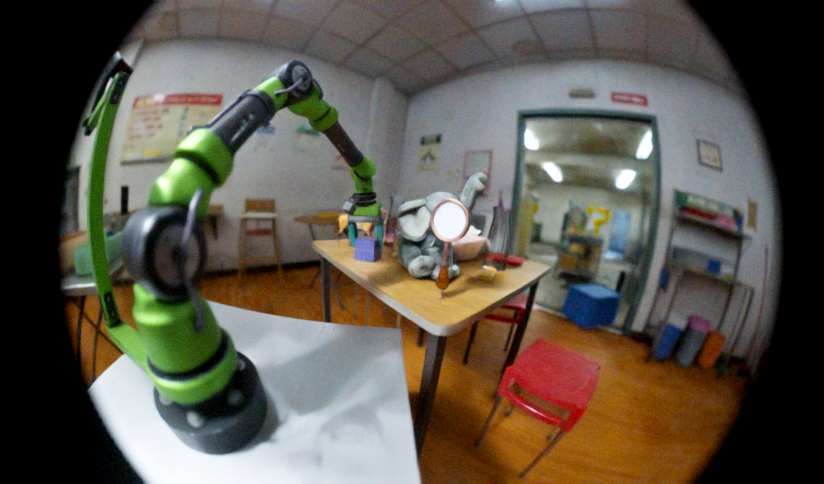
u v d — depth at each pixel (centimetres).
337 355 33.4
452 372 113.3
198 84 105.2
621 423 54.8
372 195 56.0
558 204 876.1
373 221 58.5
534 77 181.7
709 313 68.4
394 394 26.8
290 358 29.6
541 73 174.7
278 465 11.5
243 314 37.7
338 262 59.3
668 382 64.4
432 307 37.9
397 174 345.3
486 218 247.9
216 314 33.9
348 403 23.7
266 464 11.0
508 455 57.3
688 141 77.5
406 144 333.3
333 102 237.1
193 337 11.5
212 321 14.9
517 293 51.9
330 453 15.5
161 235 9.0
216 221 169.7
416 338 146.2
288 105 27.3
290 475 10.9
